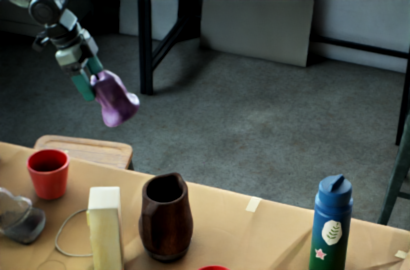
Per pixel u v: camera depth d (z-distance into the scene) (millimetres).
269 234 2424
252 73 4709
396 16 4617
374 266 2356
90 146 3091
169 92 4541
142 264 2314
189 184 2559
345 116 4470
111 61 4727
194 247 2371
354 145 4299
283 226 2450
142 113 4396
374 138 4350
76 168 2583
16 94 4466
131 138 4244
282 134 4331
